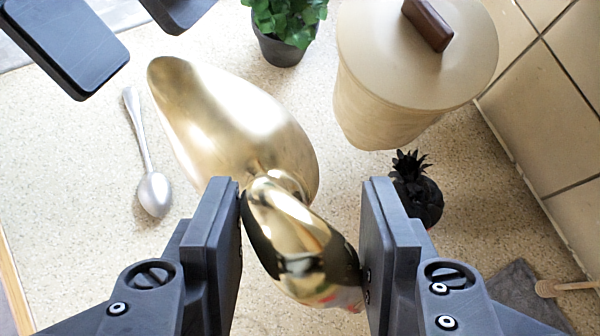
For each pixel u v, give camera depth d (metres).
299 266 0.103
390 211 0.106
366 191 0.120
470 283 0.088
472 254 0.558
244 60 0.611
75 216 0.531
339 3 0.652
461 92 0.342
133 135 0.567
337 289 0.112
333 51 0.627
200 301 0.089
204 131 0.194
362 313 0.526
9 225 0.522
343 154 0.583
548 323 0.537
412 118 0.373
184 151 0.202
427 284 0.084
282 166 0.199
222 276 0.101
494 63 0.354
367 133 0.423
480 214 0.575
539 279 0.556
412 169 0.415
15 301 0.498
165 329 0.073
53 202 0.534
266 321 0.515
